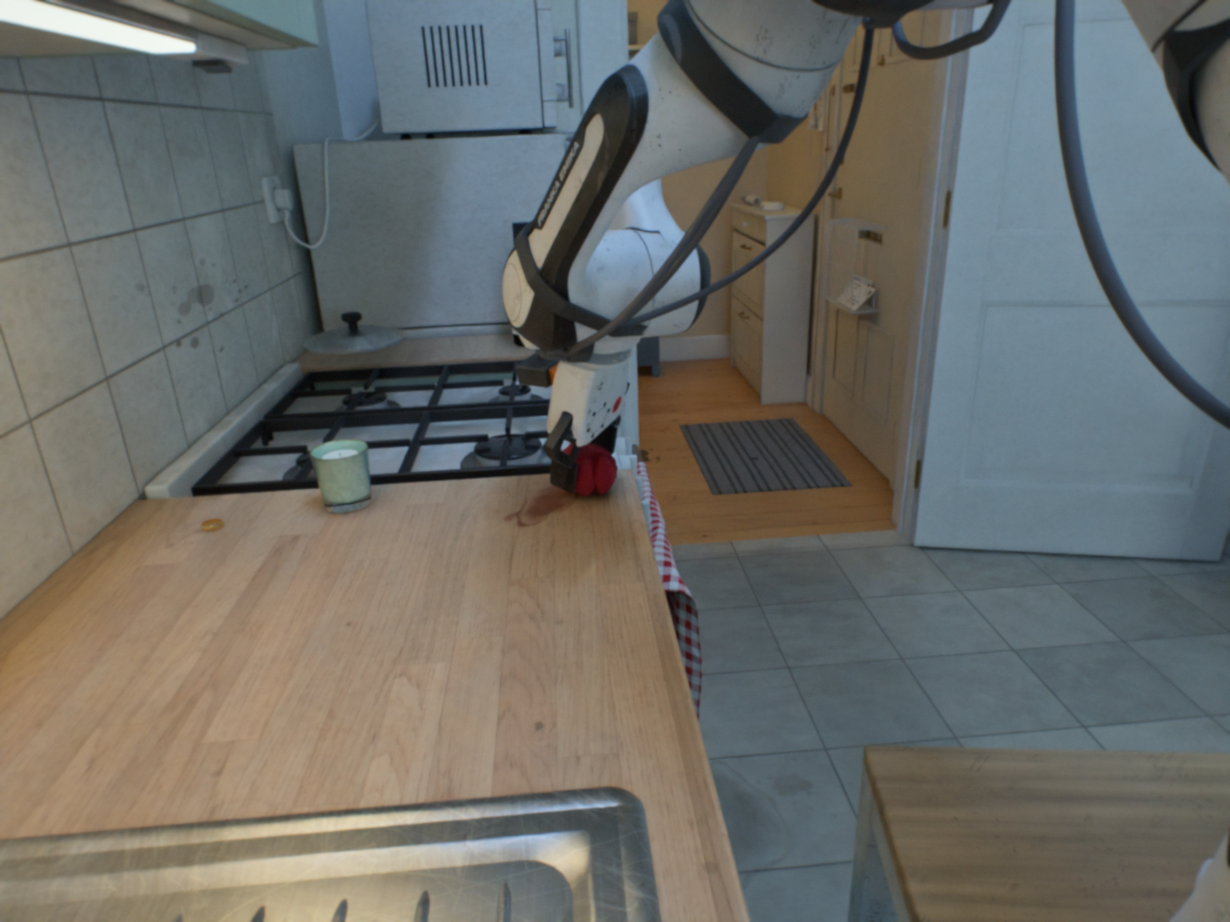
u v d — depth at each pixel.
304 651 0.676
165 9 0.559
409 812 0.504
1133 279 2.246
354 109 2.111
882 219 3.060
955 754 0.604
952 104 2.237
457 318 1.745
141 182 1.043
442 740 0.569
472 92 1.627
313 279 1.788
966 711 1.914
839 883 1.492
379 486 0.996
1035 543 2.579
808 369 4.086
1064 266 2.266
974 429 2.491
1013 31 2.083
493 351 1.610
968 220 2.266
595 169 0.561
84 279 0.903
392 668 0.649
